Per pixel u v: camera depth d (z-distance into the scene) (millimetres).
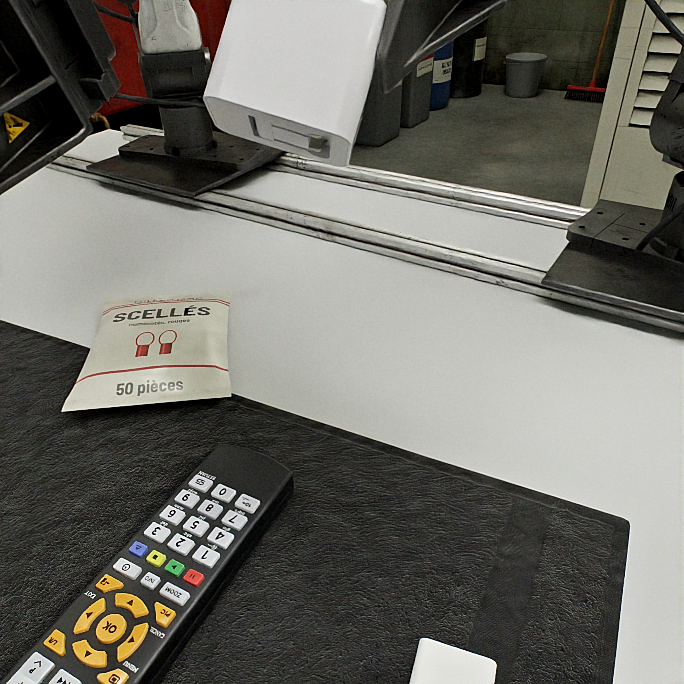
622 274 484
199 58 657
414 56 209
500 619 274
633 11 1476
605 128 1648
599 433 374
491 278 528
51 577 300
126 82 1724
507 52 4400
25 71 210
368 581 292
